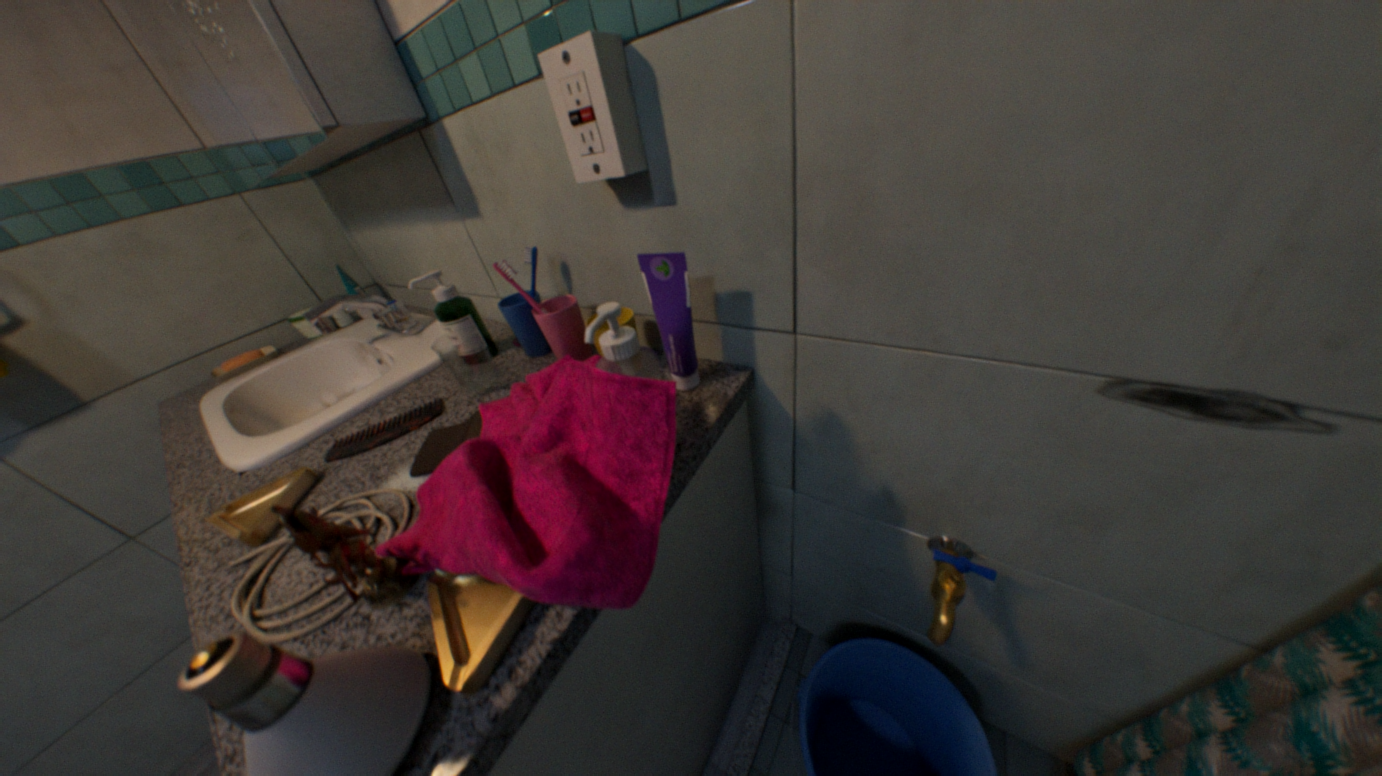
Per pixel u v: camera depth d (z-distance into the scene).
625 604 0.267
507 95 0.432
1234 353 0.230
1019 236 0.262
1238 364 0.232
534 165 0.475
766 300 0.411
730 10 0.275
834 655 0.626
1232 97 0.174
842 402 0.436
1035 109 0.221
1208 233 0.208
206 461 0.518
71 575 0.690
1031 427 0.335
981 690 0.634
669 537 0.396
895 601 0.615
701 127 0.339
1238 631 0.329
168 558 0.808
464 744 0.207
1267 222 0.191
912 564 0.537
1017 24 0.204
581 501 0.282
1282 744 0.263
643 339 0.564
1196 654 0.368
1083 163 0.222
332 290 0.985
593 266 0.528
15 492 0.618
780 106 0.296
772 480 0.599
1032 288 0.276
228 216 0.797
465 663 0.237
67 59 0.578
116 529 0.735
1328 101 0.155
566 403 0.357
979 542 0.446
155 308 0.733
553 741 0.289
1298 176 0.175
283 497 0.393
